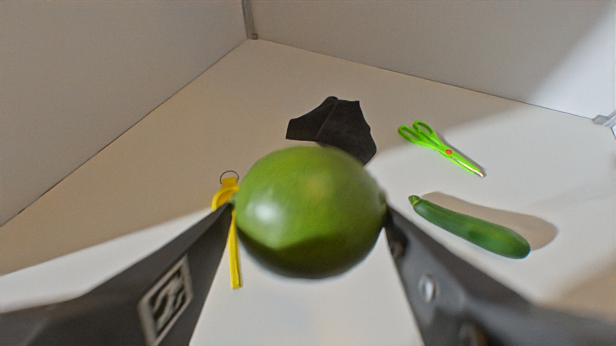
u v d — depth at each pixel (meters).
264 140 0.609
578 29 0.553
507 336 0.051
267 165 0.099
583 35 0.557
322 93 0.728
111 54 0.536
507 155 0.583
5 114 0.421
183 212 0.488
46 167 0.500
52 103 0.473
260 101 0.704
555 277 0.417
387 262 0.430
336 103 0.619
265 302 0.392
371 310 0.385
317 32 0.821
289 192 0.089
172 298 0.077
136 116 0.639
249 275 0.416
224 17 0.795
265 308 0.386
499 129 0.637
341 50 0.830
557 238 0.458
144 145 0.597
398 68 0.791
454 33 0.659
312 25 0.811
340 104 0.612
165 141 0.606
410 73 0.785
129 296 0.062
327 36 0.816
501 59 0.655
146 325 0.067
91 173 0.545
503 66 0.665
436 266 0.073
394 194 0.515
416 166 0.561
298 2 0.777
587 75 0.603
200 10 0.703
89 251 0.440
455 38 0.666
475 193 0.518
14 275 0.415
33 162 0.478
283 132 0.627
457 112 0.678
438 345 0.076
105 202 0.501
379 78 0.777
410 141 0.608
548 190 0.523
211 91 0.731
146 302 0.066
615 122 0.630
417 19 0.672
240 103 0.698
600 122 0.645
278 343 0.359
